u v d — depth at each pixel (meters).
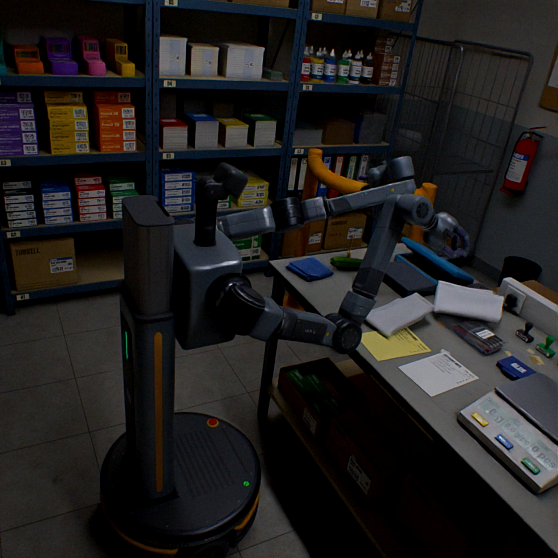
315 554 1.944
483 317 1.801
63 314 3.135
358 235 4.071
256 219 1.721
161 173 3.129
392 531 1.811
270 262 2.139
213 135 3.135
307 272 2.046
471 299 1.843
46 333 2.953
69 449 2.253
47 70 2.694
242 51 2.994
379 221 1.555
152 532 1.678
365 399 2.234
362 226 4.044
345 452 1.968
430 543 1.675
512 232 3.965
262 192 3.507
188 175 3.205
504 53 3.789
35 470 2.135
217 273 1.394
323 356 3.046
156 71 2.769
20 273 2.997
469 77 4.109
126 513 1.724
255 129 3.239
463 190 4.235
